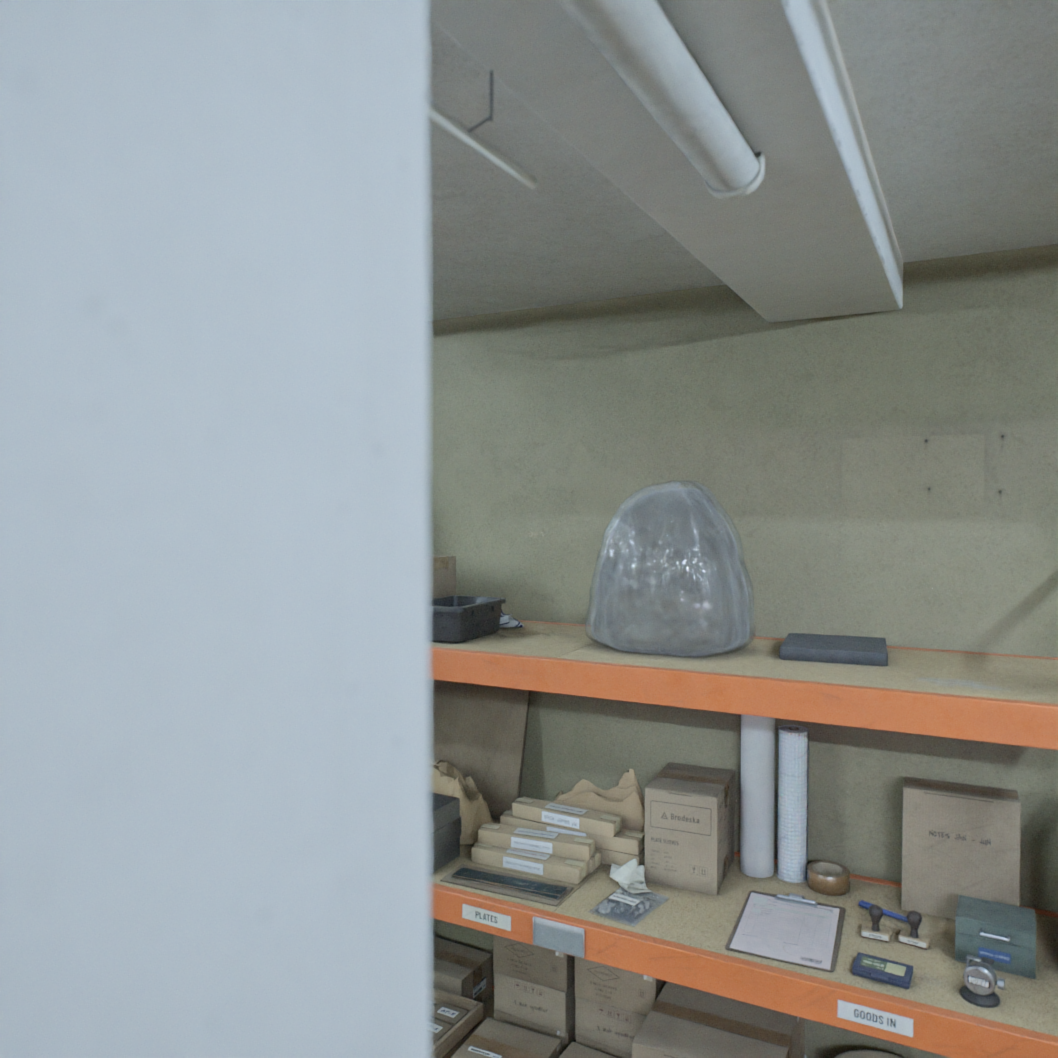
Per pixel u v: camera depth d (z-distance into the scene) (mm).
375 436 361
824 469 2323
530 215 1863
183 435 273
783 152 1242
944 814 2039
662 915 2053
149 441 262
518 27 919
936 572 2201
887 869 2274
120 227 252
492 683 2099
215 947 288
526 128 1436
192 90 275
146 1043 264
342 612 343
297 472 319
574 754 2696
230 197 289
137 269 258
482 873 2262
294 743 320
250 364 298
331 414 336
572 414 2670
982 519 2149
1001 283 2117
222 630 289
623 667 1937
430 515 2929
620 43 861
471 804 2518
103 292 248
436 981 2649
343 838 346
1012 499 2117
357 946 355
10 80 223
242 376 295
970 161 1572
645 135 1185
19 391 226
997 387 2127
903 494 2233
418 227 386
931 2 1077
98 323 246
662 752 2560
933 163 1581
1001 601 2134
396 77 370
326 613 335
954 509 2178
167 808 270
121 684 255
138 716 260
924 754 2225
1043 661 2008
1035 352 2087
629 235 1999
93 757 247
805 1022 2384
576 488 2670
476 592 2850
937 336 2186
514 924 2087
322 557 332
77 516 241
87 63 242
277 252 309
